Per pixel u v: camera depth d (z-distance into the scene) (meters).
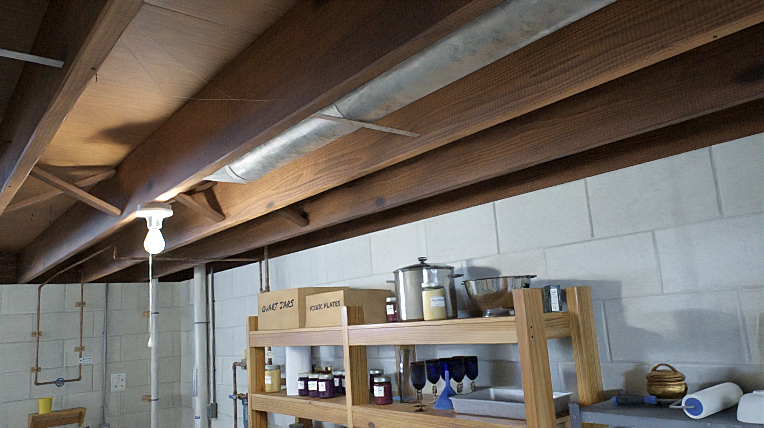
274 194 2.052
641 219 1.773
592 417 1.541
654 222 1.741
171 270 4.004
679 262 1.676
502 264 2.182
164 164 1.767
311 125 1.422
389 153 1.557
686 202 1.671
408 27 0.895
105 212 2.124
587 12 0.918
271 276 3.594
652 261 1.738
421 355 2.498
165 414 4.570
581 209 1.935
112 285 4.496
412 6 0.891
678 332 1.667
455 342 1.836
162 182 1.771
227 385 4.004
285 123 1.209
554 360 1.985
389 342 2.089
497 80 1.276
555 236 2.007
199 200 2.602
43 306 4.175
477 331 1.767
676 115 1.365
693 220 1.654
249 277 3.830
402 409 2.063
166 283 4.762
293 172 1.955
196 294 4.299
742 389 1.530
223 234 3.356
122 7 0.743
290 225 2.756
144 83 1.510
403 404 2.179
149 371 4.553
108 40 0.823
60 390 4.146
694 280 1.640
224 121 1.429
